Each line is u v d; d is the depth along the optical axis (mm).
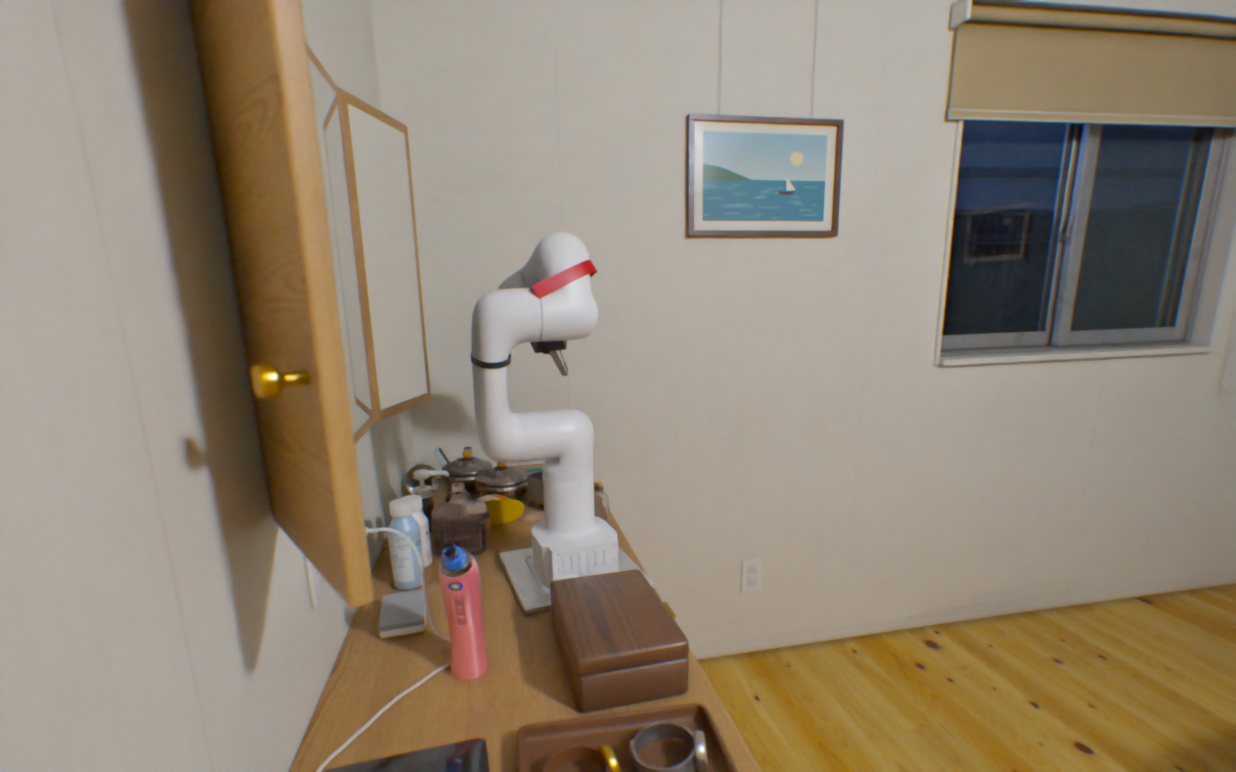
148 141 404
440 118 1442
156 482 385
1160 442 2101
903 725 1600
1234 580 2312
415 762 541
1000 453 1978
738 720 1635
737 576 1881
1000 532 2050
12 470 273
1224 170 1969
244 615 499
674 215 1601
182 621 404
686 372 1703
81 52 343
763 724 1617
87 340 329
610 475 1725
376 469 1087
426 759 545
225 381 494
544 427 868
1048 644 1946
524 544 1082
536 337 810
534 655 746
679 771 529
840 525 1915
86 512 319
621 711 641
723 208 1613
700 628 1896
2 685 261
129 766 341
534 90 1469
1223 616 2092
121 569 344
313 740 608
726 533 1840
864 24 1589
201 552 436
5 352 274
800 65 1580
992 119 1694
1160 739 1537
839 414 1828
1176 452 2125
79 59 340
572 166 1524
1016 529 2060
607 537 908
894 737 1558
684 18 1500
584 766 560
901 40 1618
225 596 468
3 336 273
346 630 809
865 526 1935
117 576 340
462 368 1580
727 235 1620
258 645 523
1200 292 2054
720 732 606
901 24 1609
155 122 414
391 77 1403
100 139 353
